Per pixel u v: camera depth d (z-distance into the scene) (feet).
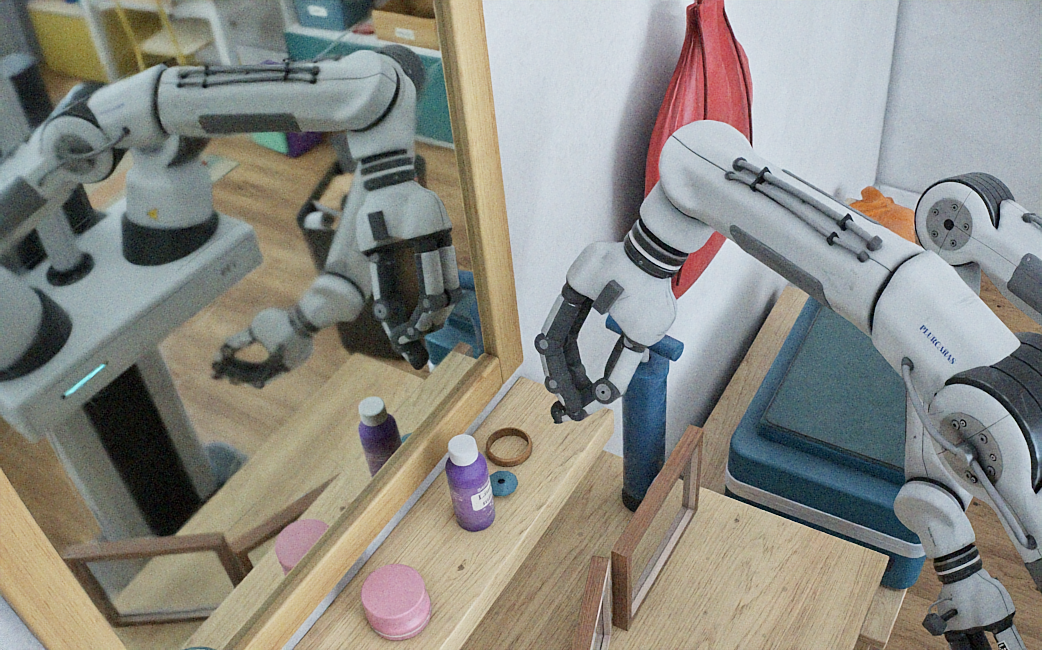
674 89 3.730
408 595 2.840
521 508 3.236
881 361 5.293
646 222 2.863
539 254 3.580
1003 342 2.017
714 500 4.225
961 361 2.025
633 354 3.046
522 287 3.537
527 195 3.370
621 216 4.155
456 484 3.019
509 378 3.658
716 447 5.986
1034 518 1.898
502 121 3.082
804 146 6.760
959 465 1.999
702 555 4.006
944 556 3.587
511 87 3.069
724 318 6.103
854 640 3.603
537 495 3.273
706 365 6.046
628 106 3.896
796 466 4.930
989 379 1.939
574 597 3.909
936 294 2.094
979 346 2.012
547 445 3.444
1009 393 1.897
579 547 4.103
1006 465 1.910
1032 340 2.016
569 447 3.428
